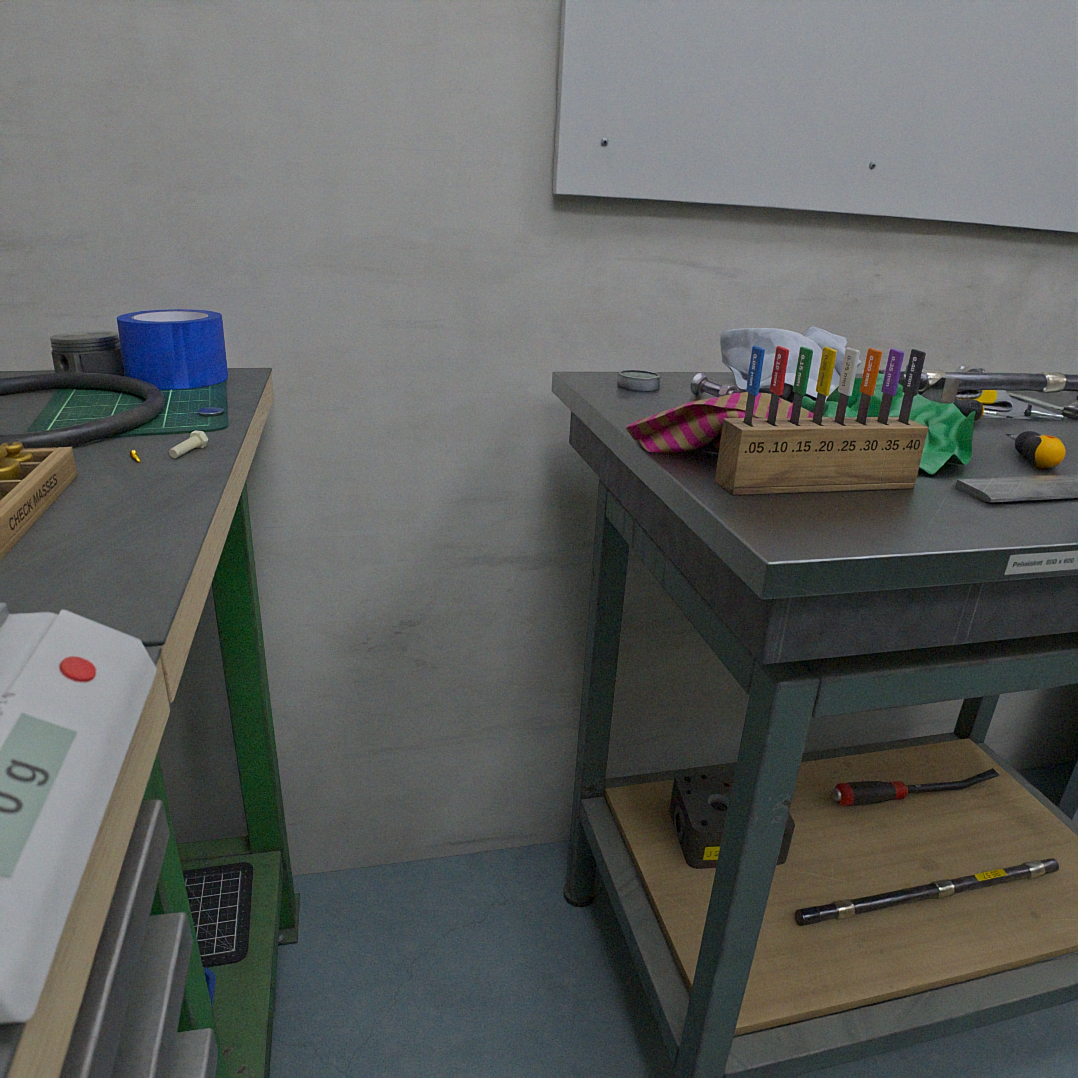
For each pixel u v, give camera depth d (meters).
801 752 0.665
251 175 0.927
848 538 0.561
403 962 1.221
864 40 0.994
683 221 1.067
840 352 0.975
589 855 1.301
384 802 1.347
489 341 1.073
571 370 1.116
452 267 1.023
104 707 0.303
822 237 1.121
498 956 1.241
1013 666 0.685
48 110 0.851
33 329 0.937
